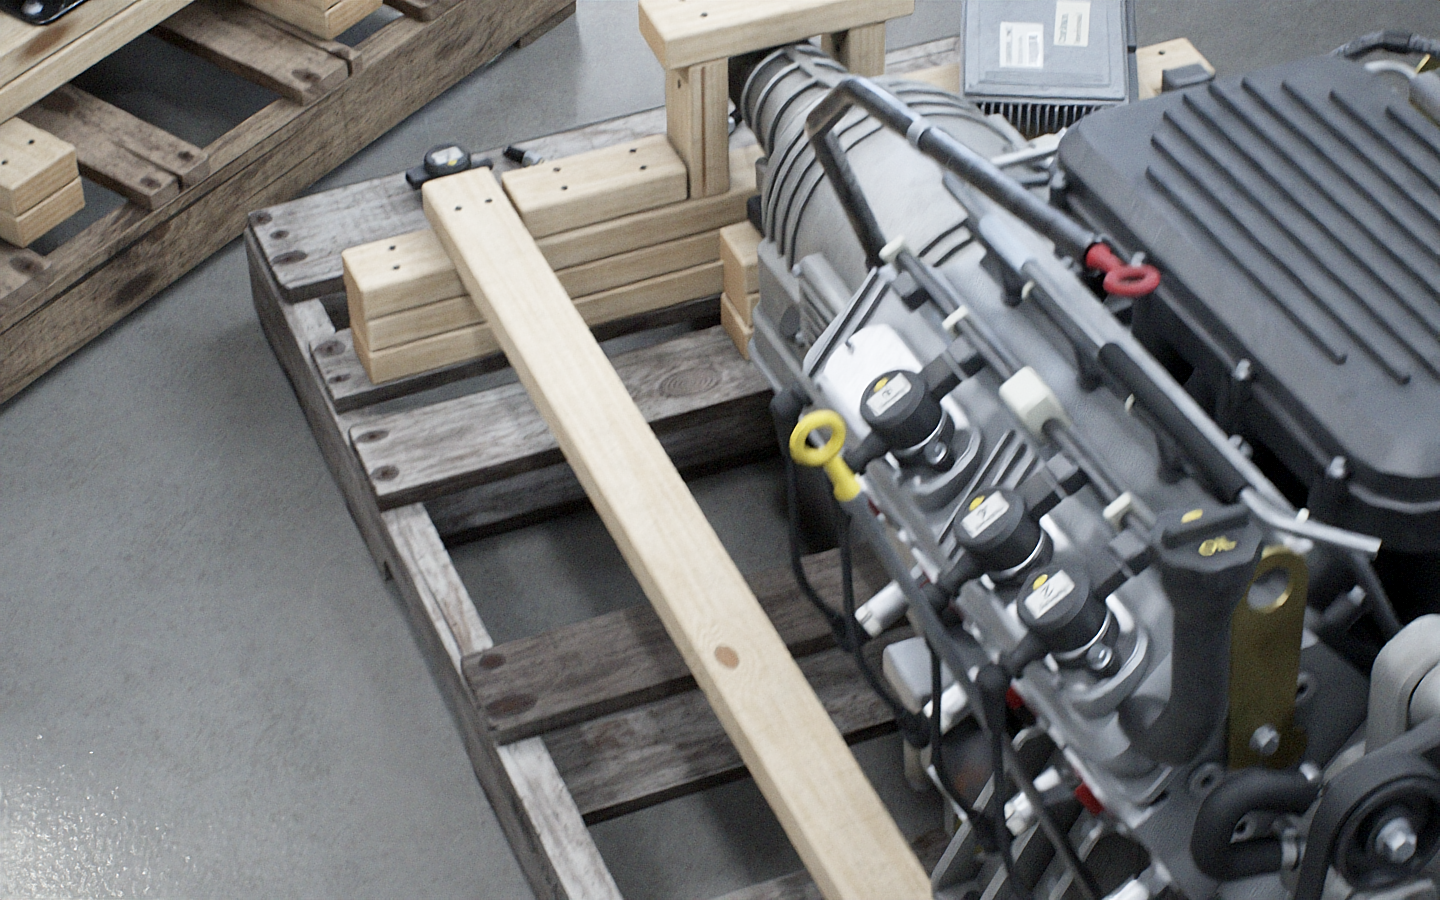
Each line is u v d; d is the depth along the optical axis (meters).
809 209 2.786
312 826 2.854
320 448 3.222
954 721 2.182
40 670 2.998
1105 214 2.154
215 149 3.397
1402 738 1.796
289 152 3.456
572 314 2.911
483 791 2.882
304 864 2.821
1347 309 2.007
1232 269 2.049
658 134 3.370
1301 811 1.879
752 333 3.077
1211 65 3.689
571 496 3.137
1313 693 1.941
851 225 2.544
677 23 2.980
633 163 3.076
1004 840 1.971
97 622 3.044
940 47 3.480
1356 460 1.910
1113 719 1.920
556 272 3.082
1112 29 3.156
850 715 2.919
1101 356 1.998
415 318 3.048
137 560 3.106
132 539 3.128
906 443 2.081
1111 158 2.165
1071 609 1.893
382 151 3.584
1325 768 1.985
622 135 3.369
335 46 3.496
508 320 2.906
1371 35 2.308
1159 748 1.878
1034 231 2.039
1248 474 1.934
